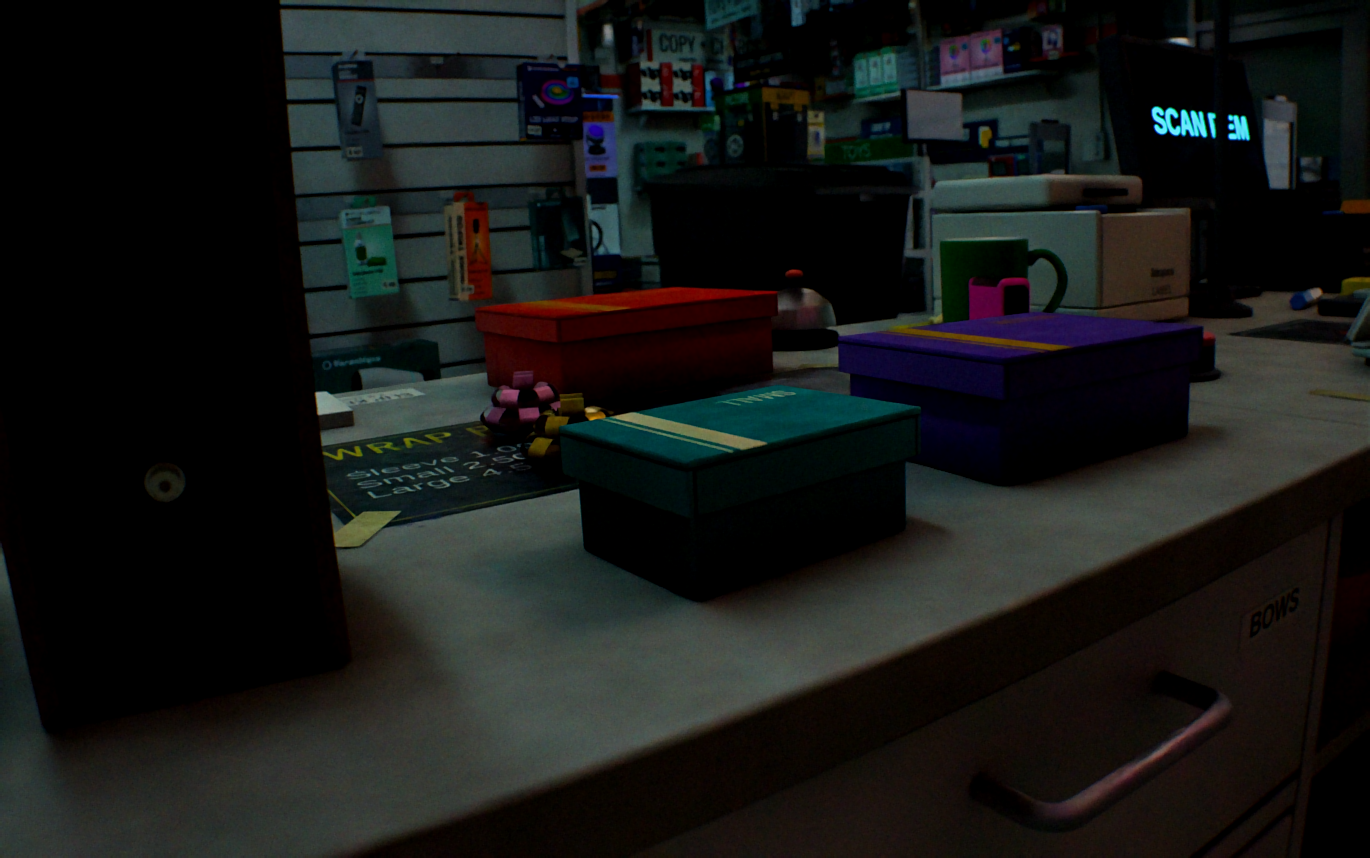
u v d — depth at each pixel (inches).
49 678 9.37
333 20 78.03
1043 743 13.97
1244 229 51.68
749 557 12.94
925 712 11.14
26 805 8.06
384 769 8.72
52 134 8.87
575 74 84.65
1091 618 12.82
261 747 9.13
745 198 102.82
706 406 15.39
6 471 8.96
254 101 9.77
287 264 10.07
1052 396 17.16
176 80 9.36
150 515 9.74
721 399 15.92
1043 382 16.76
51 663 9.36
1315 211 50.01
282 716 9.77
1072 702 14.25
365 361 74.99
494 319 29.54
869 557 13.78
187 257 9.67
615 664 10.81
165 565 9.94
